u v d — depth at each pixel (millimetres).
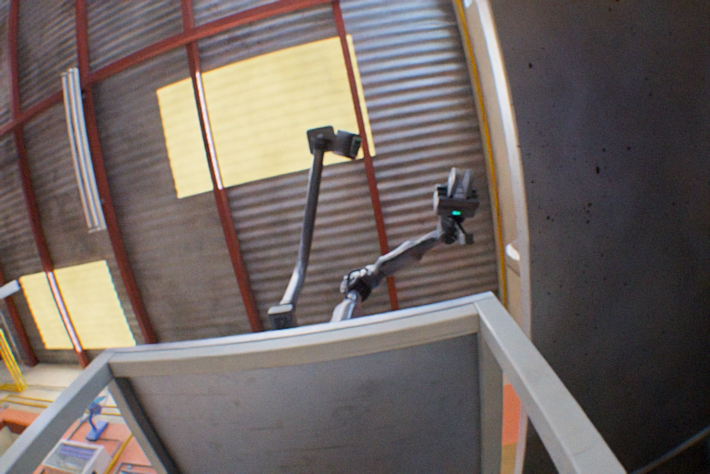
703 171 406
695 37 360
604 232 429
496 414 446
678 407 506
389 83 2392
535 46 382
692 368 485
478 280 2652
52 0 2302
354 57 2370
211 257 2734
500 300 2642
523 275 463
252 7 2308
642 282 445
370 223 2605
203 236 2694
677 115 390
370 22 2296
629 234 429
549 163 412
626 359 473
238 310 2811
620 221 426
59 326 3031
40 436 273
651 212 422
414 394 468
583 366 474
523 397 281
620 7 362
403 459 497
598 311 454
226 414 482
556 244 433
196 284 2796
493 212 2491
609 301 451
